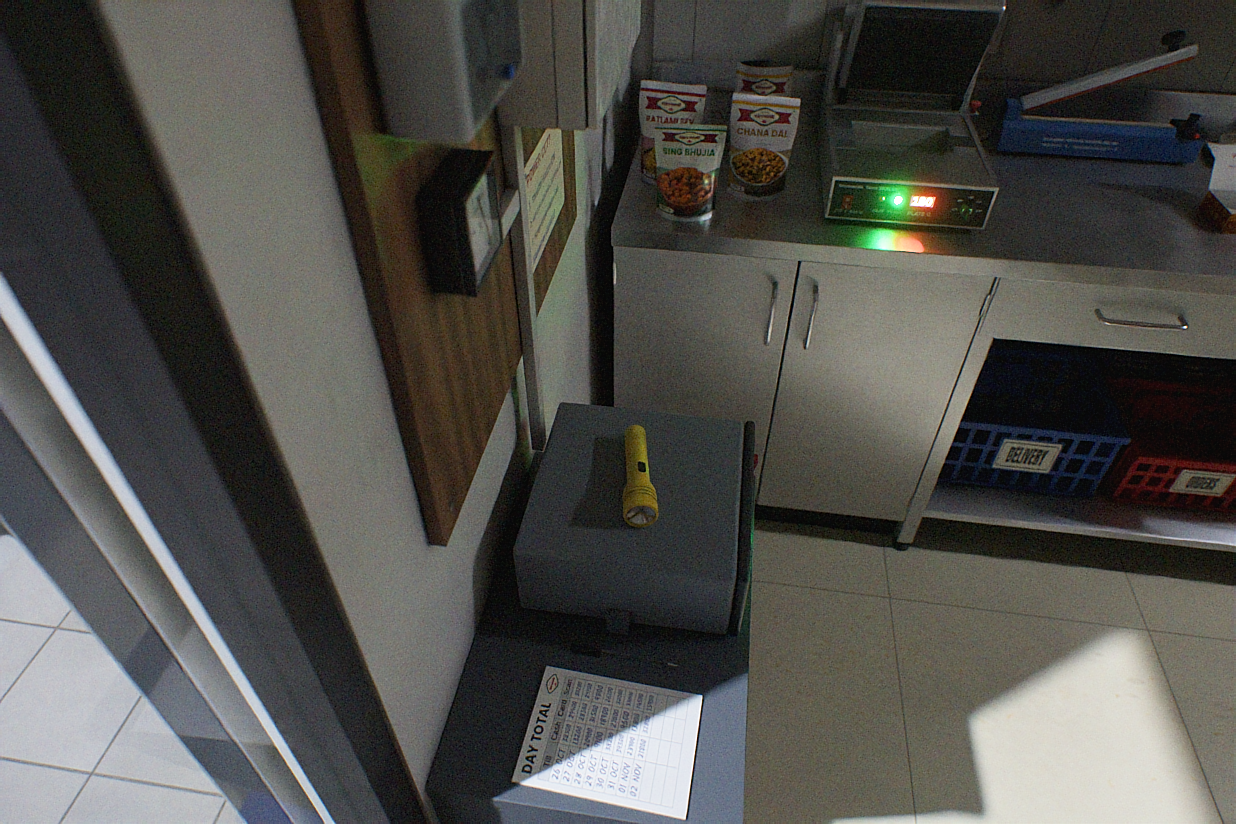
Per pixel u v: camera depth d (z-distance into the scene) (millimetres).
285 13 472
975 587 1966
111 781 1608
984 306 1532
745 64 1654
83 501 616
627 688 984
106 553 649
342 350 590
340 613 646
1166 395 2058
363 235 582
